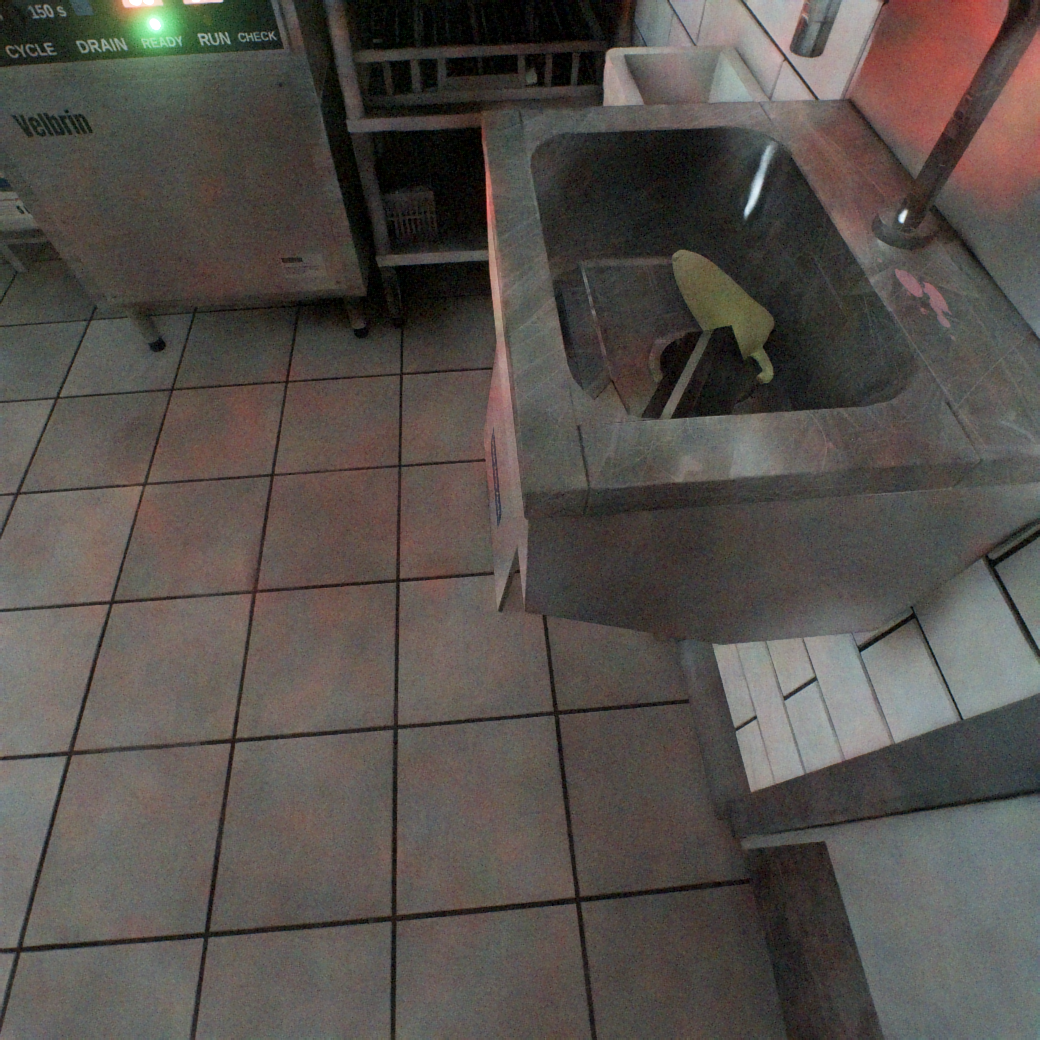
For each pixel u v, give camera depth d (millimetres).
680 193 570
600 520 350
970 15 408
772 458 330
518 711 1114
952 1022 519
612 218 585
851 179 478
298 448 1437
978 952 485
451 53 1147
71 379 1558
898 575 468
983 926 478
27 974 900
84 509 1346
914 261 422
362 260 1455
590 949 922
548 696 1128
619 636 1191
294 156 1180
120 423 1479
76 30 951
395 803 1033
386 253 1456
